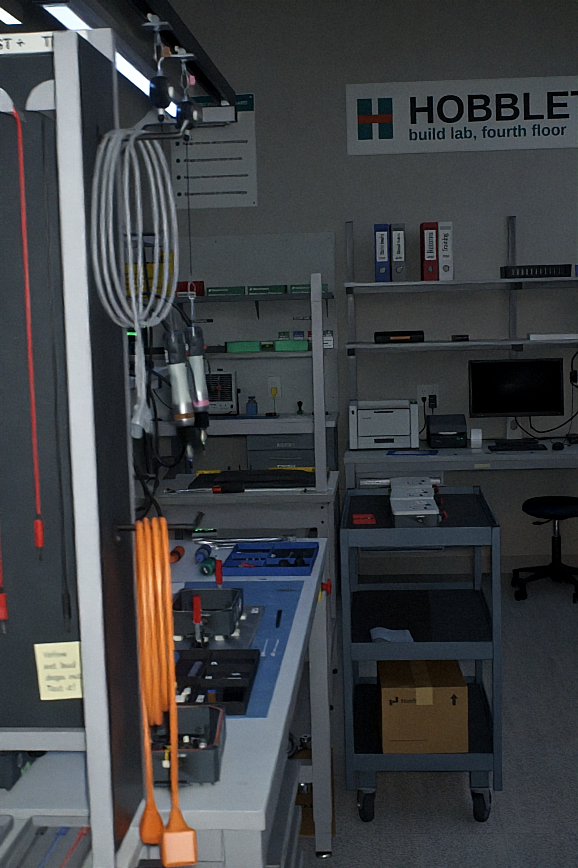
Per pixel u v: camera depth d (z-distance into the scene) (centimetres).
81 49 130.8
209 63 278.6
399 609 399.7
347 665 355.6
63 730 155.9
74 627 155.4
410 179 671.8
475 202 670.5
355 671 429.0
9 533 154.7
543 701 472.2
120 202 149.1
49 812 162.1
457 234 673.0
